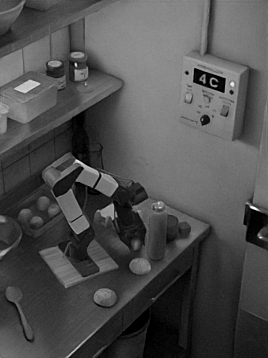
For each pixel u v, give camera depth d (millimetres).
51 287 2658
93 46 2916
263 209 2655
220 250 3003
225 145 2748
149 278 2706
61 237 2883
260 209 2657
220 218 2925
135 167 3079
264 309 2893
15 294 2623
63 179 2485
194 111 2670
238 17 2474
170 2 2609
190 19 2591
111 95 2977
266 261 2776
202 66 2561
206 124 2664
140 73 2835
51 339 2460
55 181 2482
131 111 2951
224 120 2609
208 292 3155
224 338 3225
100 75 2919
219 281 3086
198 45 2620
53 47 2926
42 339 2459
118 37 2820
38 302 2597
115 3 2756
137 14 2718
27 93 2608
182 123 2730
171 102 2809
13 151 2513
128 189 2720
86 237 2675
